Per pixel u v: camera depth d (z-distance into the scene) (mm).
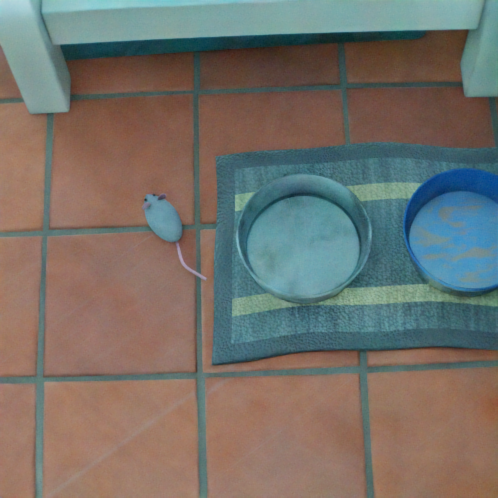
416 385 1122
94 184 1205
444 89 1237
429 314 1139
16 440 1109
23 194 1204
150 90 1245
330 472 1092
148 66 1254
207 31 1115
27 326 1151
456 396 1117
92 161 1215
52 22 1088
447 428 1105
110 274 1170
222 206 1187
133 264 1173
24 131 1230
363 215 1140
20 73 1152
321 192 1171
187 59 1257
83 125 1230
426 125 1222
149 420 1114
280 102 1234
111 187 1203
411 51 1254
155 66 1254
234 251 1169
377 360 1130
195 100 1241
